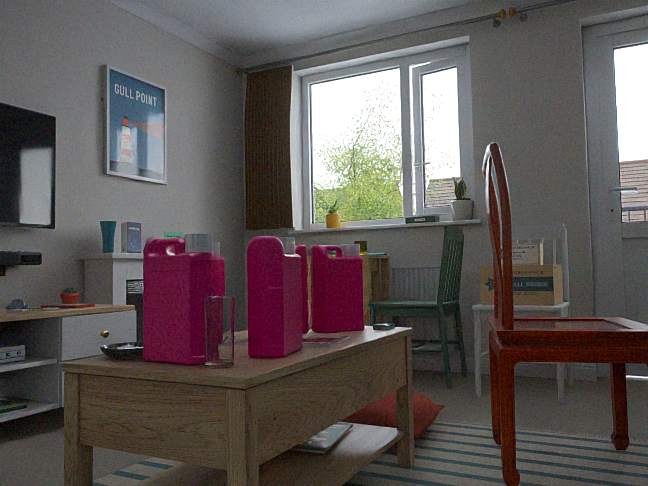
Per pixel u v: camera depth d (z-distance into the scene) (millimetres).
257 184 4235
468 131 3743
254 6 3552
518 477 1662
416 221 3717
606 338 1631
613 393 2015
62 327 2392
